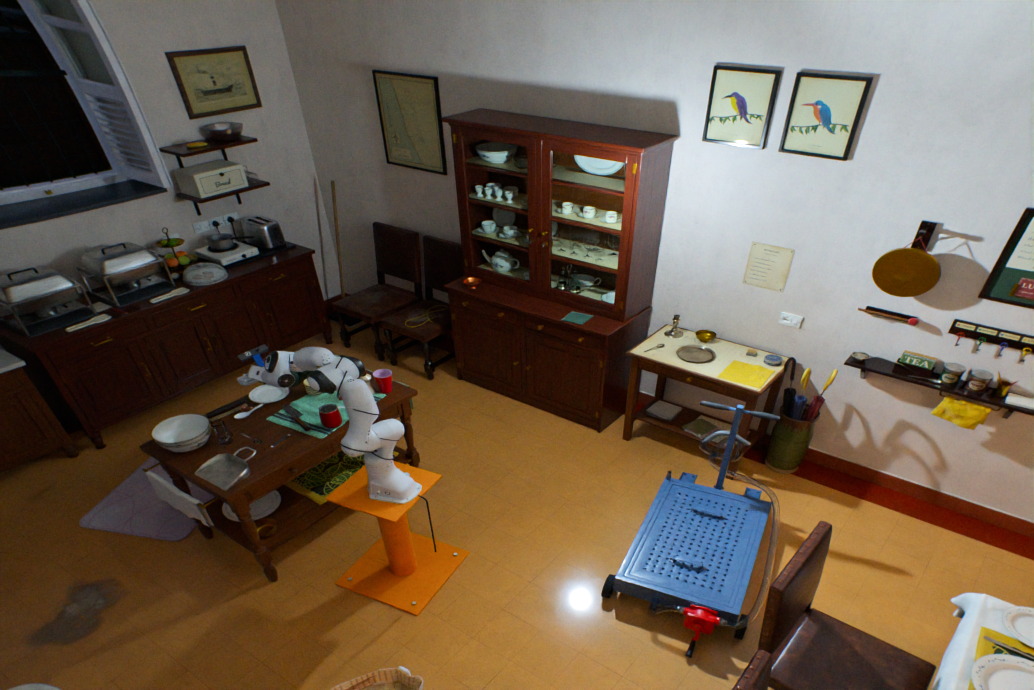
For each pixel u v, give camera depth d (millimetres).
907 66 2666
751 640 3006
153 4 3852
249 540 3225
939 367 3275
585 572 3328
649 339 3851
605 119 3505
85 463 4051
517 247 3964
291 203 5022
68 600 3214
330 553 3444
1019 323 2966
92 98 4013
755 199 3304
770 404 3856
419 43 3880
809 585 2305
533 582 3278
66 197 4102
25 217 3801
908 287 3051
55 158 8890
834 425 3797
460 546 3474
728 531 3330
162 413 4474
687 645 2987
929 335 3213
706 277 3705
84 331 3752
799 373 3728
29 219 3786
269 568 3217
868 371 3469
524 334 4121
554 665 2908
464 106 3958
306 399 3358
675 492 3564
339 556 3427
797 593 2208
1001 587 3245
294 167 4914
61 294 3721
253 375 2896
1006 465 3372
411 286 5218
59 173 8985
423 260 4960
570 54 3408
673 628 3060
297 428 3159
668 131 3353
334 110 4581
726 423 4056
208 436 3023
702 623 2886
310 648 2985
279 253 4649
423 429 4308
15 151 8578
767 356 3624
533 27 3435
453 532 3556
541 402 4413
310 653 2965
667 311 3982
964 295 3024
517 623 3085
